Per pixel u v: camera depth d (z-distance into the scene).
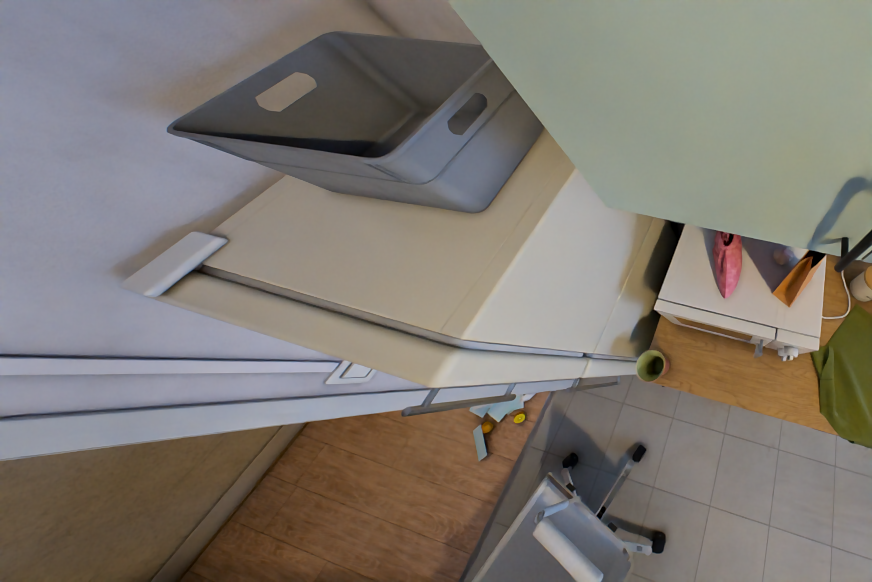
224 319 0.364
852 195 0.267
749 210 0.337
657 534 1.279
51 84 0.330
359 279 0.385
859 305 0.927
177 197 0.414
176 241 0.420
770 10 0.149
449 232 0.421
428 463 1.426
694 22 0.163
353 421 1.514
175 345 0.436
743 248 0.742
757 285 0.692
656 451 1.451
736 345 0.866
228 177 0.450
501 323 0.398
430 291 0.376
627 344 0.876
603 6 0.167
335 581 1.226
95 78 0.350
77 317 0.368
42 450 0.360
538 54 0.209
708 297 0.677
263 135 0.394
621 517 1.328
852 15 0.142
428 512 1.336
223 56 0.425
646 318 1.000
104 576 1.073
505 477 1.400
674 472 1.410
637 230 0.774
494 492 1.372
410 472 1.409
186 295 0.377
